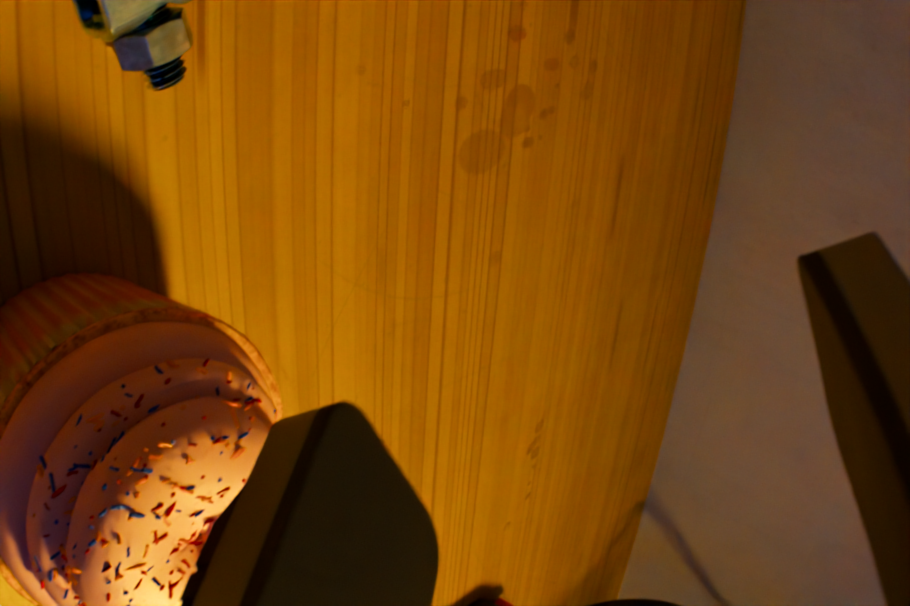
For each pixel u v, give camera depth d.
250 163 0.156
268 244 0.168
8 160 0.116
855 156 0.302
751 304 0.361
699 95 0.303
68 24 0.115
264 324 0.175
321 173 0.172
